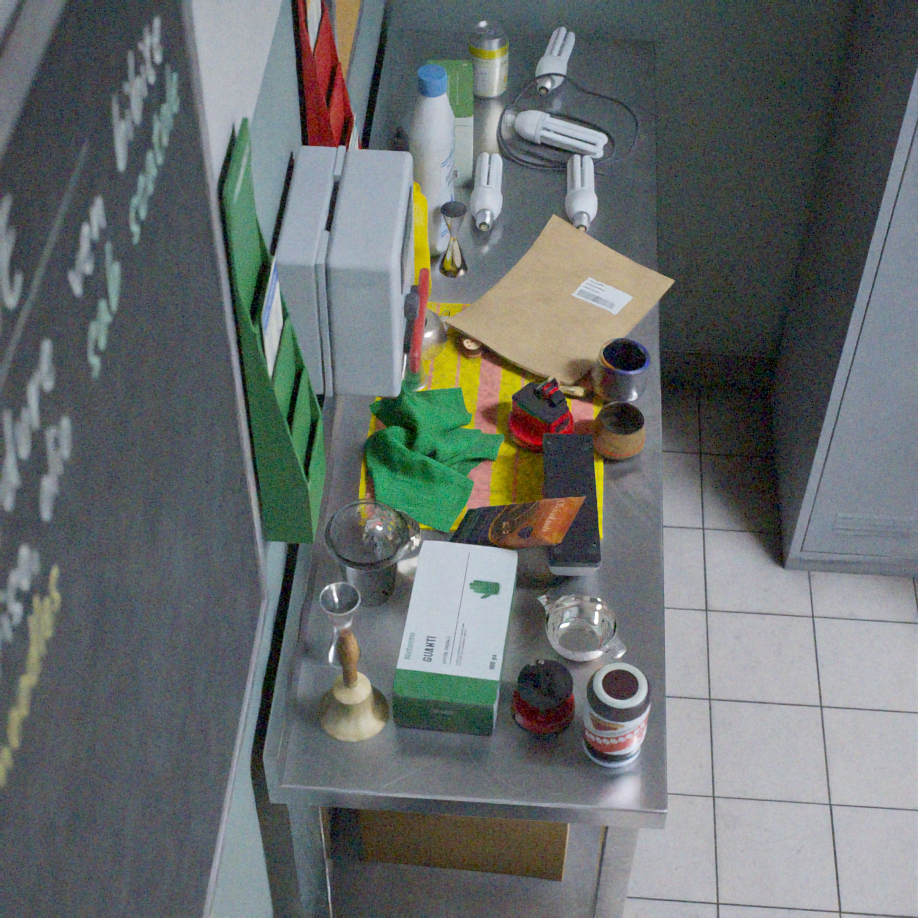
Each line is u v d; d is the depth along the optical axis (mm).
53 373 916
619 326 2292
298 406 1662
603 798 1800
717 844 2720
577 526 1966
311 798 1821
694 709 2895
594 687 1754
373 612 1967
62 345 931
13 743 883
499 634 1867
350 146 1933
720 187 3031
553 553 1937
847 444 2815
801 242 3117
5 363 831
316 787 1807
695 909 2641
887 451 2821
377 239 1706
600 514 2067
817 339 2883
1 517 839
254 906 1878
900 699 2914
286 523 1730
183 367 1260
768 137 2938
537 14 2779
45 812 952
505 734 1854
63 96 904
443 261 2361
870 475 2871
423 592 1907
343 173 1780
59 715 970
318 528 1994
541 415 2101
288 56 1760
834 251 2769
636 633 1949
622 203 2482
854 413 2756
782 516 3161
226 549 1493
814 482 2896
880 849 2716
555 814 1809
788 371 3183
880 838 2729
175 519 1264
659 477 2114
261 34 1586
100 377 1017
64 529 957
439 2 2775
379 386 1812
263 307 1527
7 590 856
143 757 1201
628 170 2536
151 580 1193
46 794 952
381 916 2306
